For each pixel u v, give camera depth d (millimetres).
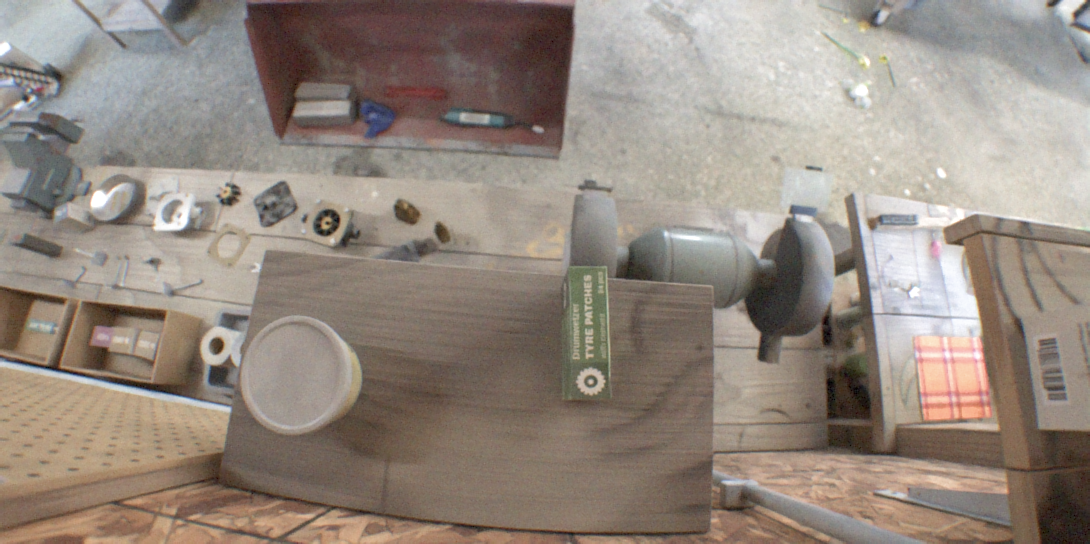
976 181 2176
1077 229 300
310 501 328
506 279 392
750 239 1089
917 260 914
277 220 1029
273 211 1035
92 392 522
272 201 1022
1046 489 228
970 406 798
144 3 1852
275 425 293
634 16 2373
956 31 2643
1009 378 256
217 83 2093
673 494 338
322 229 977
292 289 377
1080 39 2829
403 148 1996
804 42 2421
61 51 2147
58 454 230
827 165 2118
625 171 2020
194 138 1972
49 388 476
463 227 1057
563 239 1061
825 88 2303
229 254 999
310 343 317
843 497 436
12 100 1902
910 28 2590
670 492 339
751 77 2278
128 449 281
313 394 304
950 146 2247
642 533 334
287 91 1954
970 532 281
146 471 256
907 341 846
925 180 2143
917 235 937
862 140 2196
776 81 2284
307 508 308
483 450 344
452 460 339
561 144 1951
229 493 304
